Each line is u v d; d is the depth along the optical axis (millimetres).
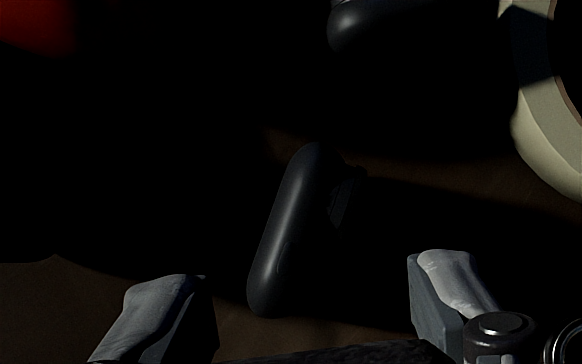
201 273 192
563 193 229
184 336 108
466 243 219
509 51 202
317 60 206
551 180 224
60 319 180
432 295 119
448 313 112
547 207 229
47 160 181
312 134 204
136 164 188
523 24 203
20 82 179
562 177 216
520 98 203
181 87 192
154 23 151
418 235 214
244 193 197
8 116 178
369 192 209
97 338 183
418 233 214
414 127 215
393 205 212
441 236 217
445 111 219
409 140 214
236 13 198
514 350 100
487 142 223
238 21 198
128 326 107
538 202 228
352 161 208
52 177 181
